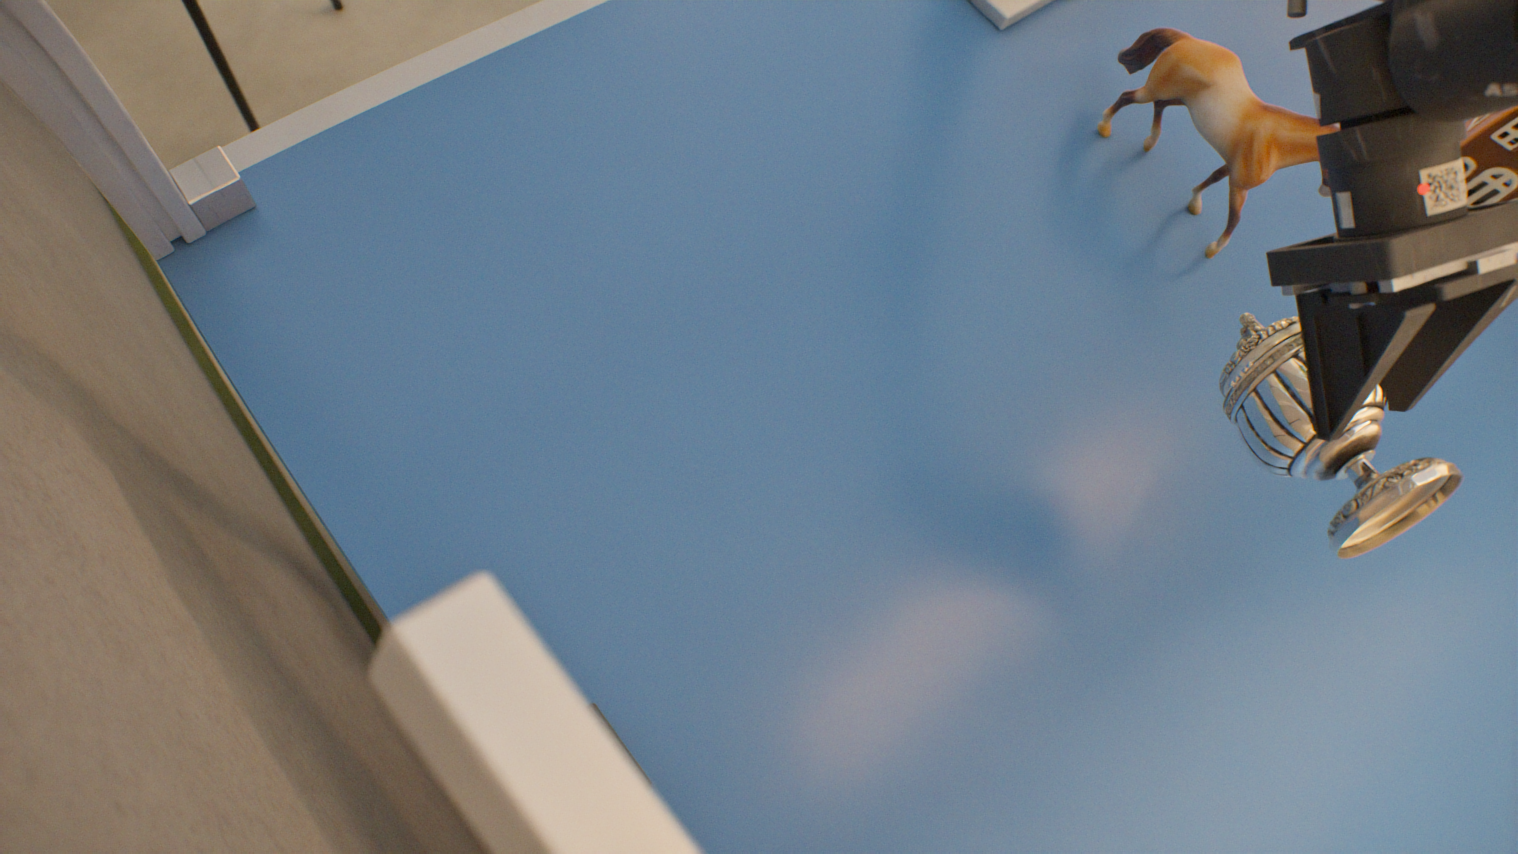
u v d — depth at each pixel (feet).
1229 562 2.097
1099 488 2.123
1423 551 2.198
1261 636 2.032
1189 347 2.338
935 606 1.938
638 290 2.146
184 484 2.426
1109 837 1.794
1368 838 1.873
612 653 1.789
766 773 1.744
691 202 2.278
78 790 0.970
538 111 2.317
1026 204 2.452
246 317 1.957
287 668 2.223
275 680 2.042
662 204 2.261
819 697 1.819
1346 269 1.301
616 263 2.167
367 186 2.143
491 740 0.577
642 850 0.579
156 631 1.501
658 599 1.848
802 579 1.914
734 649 1.831
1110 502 2.112
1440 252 1.251
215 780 1.327
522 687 0.609
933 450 2.094
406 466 1.879
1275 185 2.642
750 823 1.702
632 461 1.963
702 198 2.288
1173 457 2.192
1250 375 1.627
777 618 1.871
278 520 3.637
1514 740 2.024
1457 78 1.116
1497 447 2.376
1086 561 2.040
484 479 1.894
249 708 1.723
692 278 2.184
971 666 1.896
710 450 2.003
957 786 1.791
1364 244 1.260
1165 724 1.911
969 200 2.426
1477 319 1.360
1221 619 2.033
